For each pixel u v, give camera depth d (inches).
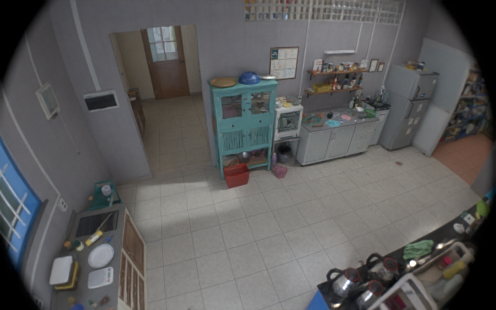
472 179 145.33
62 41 89.73
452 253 42.83
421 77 135.08
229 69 123.59
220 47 115.09
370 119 151.03
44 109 74.57
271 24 115.43
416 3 129.60
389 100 163.30
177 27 223.06
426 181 145.78
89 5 85.44
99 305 58.48
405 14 132.99
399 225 117.99
